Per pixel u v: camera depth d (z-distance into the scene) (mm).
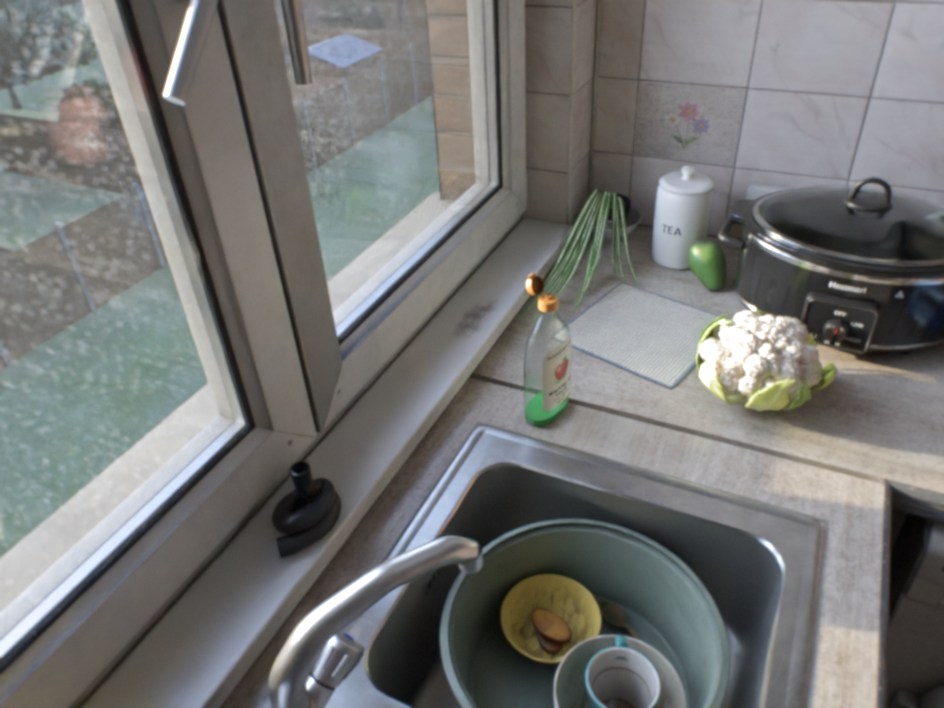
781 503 940
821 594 829
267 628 789
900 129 1272
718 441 1052
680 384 1145
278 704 657
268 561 854
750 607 941
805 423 1058
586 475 995
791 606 817
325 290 910
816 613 809
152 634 784
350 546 922
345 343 1001
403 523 947
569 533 984
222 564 854
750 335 1033
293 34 684
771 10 1259
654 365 1183
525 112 1422
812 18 1239
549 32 1317
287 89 768
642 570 968
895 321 1111
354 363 1011
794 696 733
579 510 1011
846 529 901
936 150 1265
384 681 852
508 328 1296
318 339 919
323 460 986
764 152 1392
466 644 934
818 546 878
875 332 1128
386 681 857
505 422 1095
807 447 1019
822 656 770
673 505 944
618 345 1232
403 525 944
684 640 928
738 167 1431
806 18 1243
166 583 764
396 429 1028
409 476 1015
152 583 745
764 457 1007
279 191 791
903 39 1199
